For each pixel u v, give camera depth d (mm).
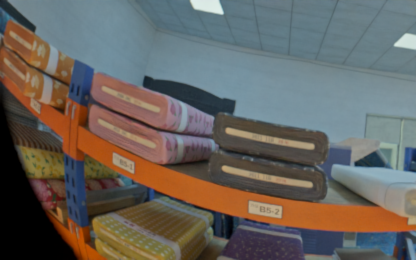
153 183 426
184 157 563
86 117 440
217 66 6004
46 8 1910
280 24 5009
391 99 6724
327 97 6392
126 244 317
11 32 272
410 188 438
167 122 474
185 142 579
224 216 2270
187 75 5723
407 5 4056
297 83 6346
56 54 401
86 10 2968
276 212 482
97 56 3394
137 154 428
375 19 4527
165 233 464
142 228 418
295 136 559
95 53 3326
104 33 3601
